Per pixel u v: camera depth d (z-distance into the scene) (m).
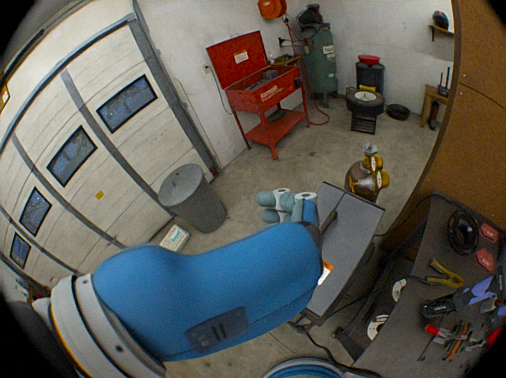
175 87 1.484
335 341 0.766
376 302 0.737
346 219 0.568
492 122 0.176
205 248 1.578
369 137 1.971
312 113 2.676
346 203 0.609
